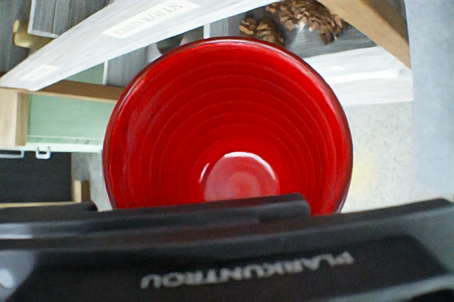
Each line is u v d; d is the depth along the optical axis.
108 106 1.108
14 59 0.797
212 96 0.171
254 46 0.130
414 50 0.254
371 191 1.121
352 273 0.057
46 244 0.071
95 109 1.074
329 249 0.067
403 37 0.455
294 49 0.746
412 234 0.068
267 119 0.185
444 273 0.051
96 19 0.425
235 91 0.168
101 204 2.219
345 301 0.050
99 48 0.523
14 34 0.666
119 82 1.025
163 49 0.844
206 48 0.133
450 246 0.069
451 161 0.234
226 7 0.384
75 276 0.064
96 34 0.461
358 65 0.617
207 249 0.068
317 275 0.058
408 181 1.042
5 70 0.781
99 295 0.057
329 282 0.055
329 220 0.071
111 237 0.073
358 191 1.151
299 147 0.178
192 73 0.147
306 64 0.126
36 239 0.074
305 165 0.176
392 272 0.055
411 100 0.950
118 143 0.130
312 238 0.068
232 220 0.084
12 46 0.792
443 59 0.239
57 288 0.060
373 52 0.558
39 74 0.667
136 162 0.148
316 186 0.156
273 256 0.067
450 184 0.234
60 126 0.989
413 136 1.037
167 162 0.183
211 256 0.068
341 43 0.676
